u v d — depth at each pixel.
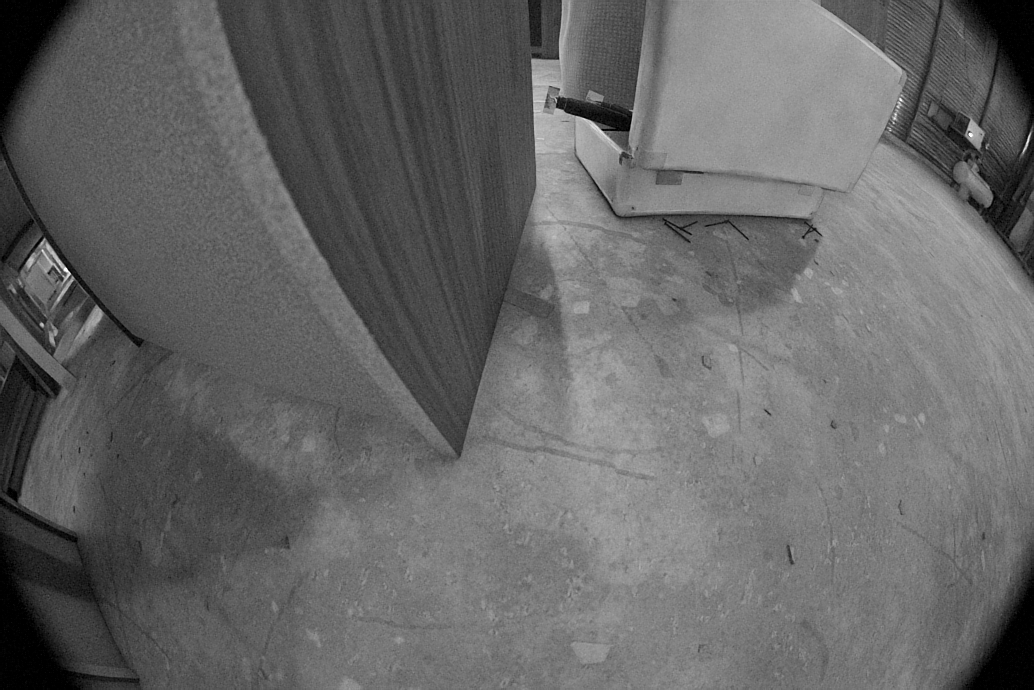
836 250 0.401
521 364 0.304
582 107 0.442
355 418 0.278
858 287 0.345
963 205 1.218
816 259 0.384
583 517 0.219
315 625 0.163
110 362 0.352
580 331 0.323
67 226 0.099
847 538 0.162
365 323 0.115
